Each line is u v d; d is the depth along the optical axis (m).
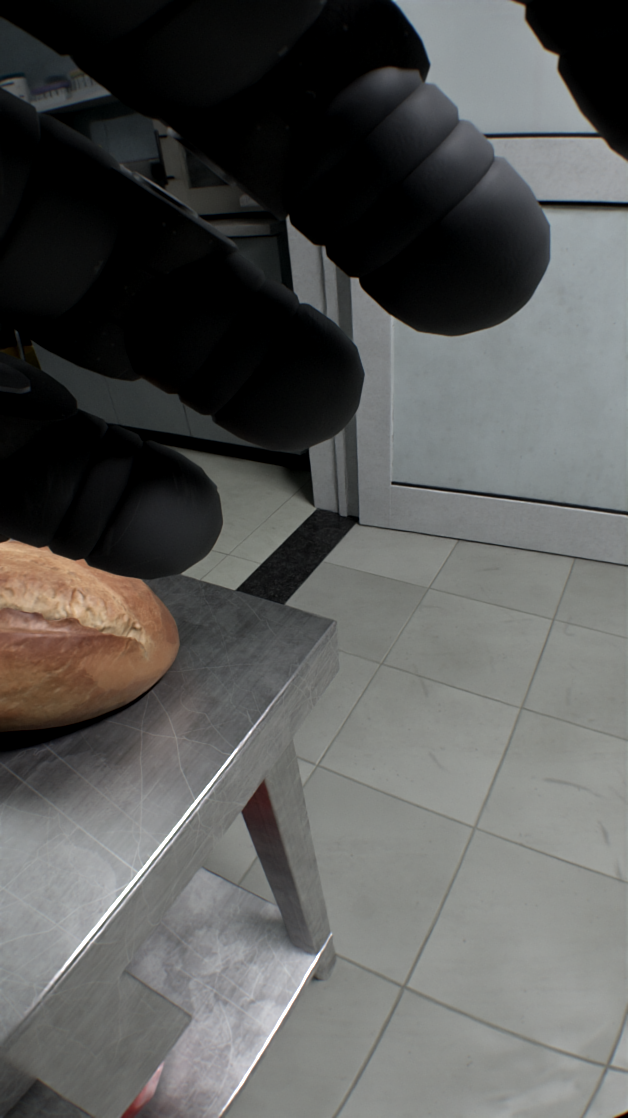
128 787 0.236
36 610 0.233
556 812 0.989
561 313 1.180
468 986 0.780
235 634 0.303
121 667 0.244
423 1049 0.717
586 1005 0.736
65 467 0.065
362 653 1.340
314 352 0.066
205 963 0.678
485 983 0.781
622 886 0.870
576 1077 0.655
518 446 1.415
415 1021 0.749
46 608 0.234
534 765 1.070
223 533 1.791
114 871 0.207
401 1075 0.692
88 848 0.215
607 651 1.276
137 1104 0.501
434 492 1.581
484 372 1.329
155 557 0.072
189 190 1.639
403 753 1.119
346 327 1.420
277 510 1.872
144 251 0.058
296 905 0.548
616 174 0.965
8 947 0.185
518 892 0.885
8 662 0.218
